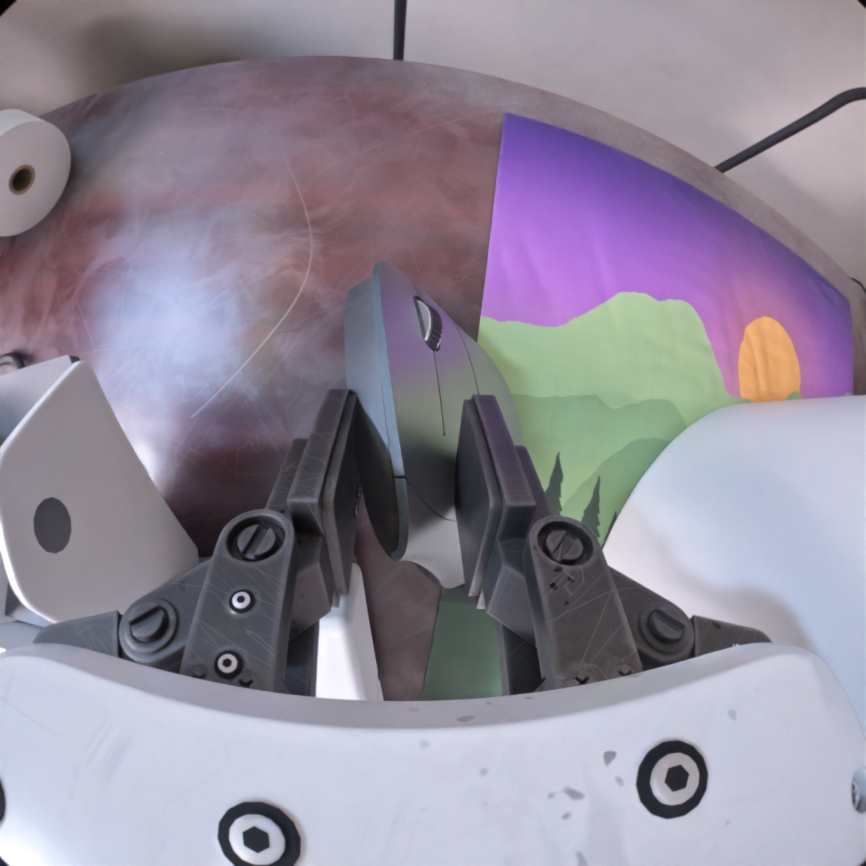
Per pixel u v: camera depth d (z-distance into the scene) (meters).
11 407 0.064
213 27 0.149
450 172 0.143
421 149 0.141
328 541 0.063
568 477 0.158
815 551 0.061
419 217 0.143
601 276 0.154
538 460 0.155
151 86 0.116
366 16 0.165
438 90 0.139
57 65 0.108
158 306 0.132
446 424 0.101
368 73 0.134
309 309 0.141
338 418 0.075
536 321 0.151
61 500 0.055
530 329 0.151
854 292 0.188
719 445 0.124
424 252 0.145
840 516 0.058
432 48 0.200
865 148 0.114
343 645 0.093
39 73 0.102
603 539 0.162
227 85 0.124
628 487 0.162
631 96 0.209
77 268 0.122
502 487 0.062
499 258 0.148
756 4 0.067
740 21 0.088
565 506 0.158
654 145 0.154
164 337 0.133
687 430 0.154
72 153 0.112
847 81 0.072
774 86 0.126
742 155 0.140
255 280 0.137
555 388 0.154
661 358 0.160
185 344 0.135
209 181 0.129
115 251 0.125
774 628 0.062
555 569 0.051
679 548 0.111
